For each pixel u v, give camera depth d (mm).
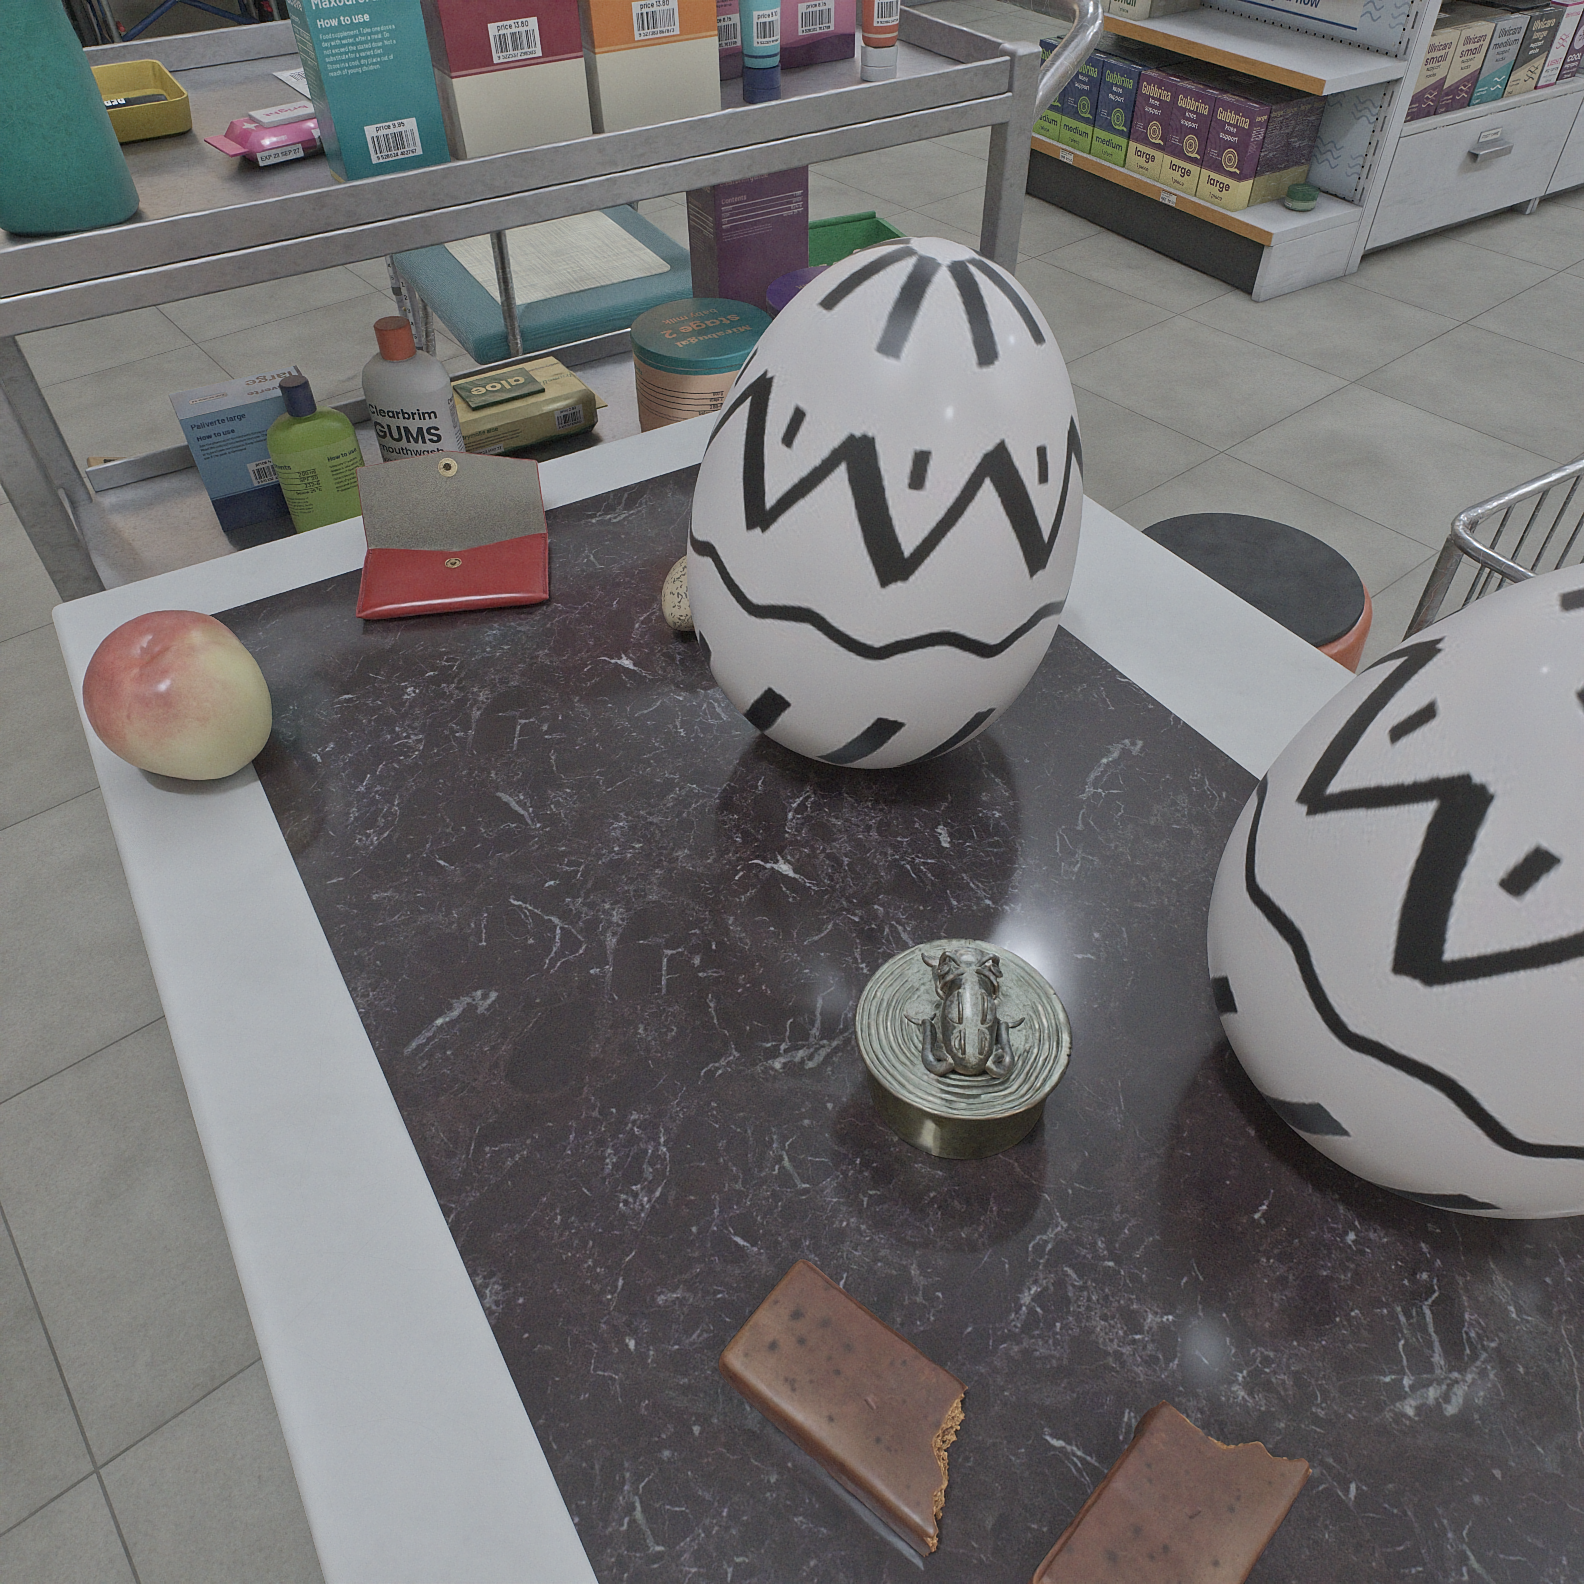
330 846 564
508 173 781
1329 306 2792
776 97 928
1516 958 308
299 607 700
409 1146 454
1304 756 376
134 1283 1185
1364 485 2227
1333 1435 378
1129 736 613
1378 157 2727
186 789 594
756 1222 430
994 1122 425
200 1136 461
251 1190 442
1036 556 480
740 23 896
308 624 688
